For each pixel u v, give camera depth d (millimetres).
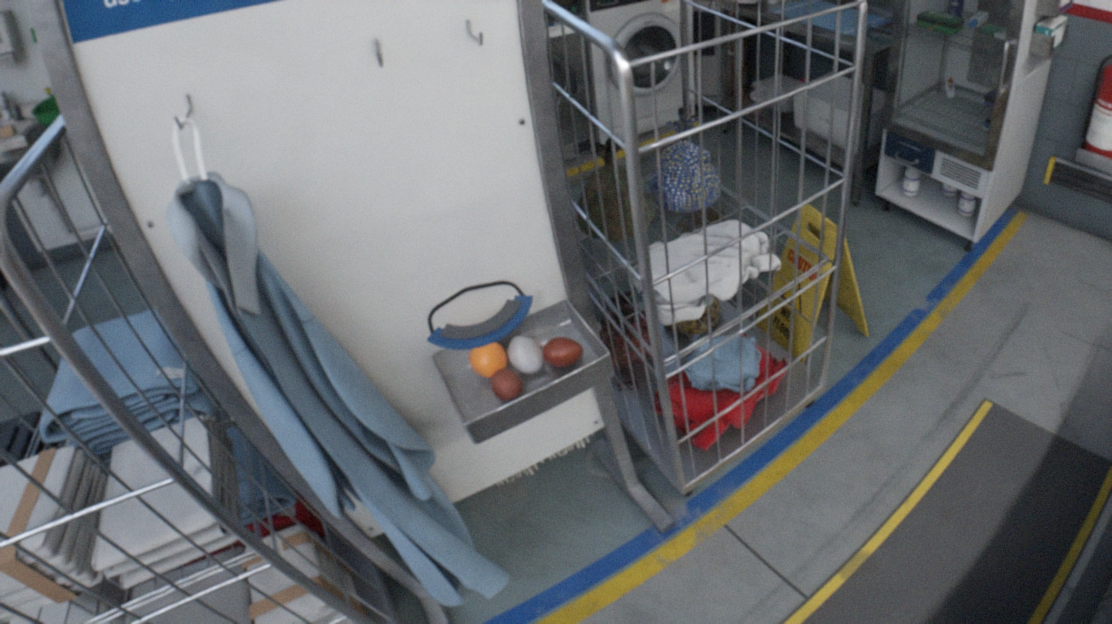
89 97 346
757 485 1284
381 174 679
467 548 685
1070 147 2471
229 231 432
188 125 457
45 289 1003
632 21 2931
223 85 493
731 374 1378
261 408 445
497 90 804
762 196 2831
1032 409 1501
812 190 2897
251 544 362
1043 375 1641
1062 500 1130
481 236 818
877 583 957
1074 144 2453
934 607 867
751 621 854
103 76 361
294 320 515
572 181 2798
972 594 888
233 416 469
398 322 714
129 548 249
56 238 1159
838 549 1072
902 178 2812
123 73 383
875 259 2354
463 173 780
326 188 616
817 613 876
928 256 2364
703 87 3673
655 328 941
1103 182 2332
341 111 625
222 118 494
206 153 477
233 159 508
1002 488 1215
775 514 1187
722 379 1363
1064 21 2201
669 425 1039
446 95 742
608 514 1137
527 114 850
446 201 764
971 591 898
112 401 262
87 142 338
